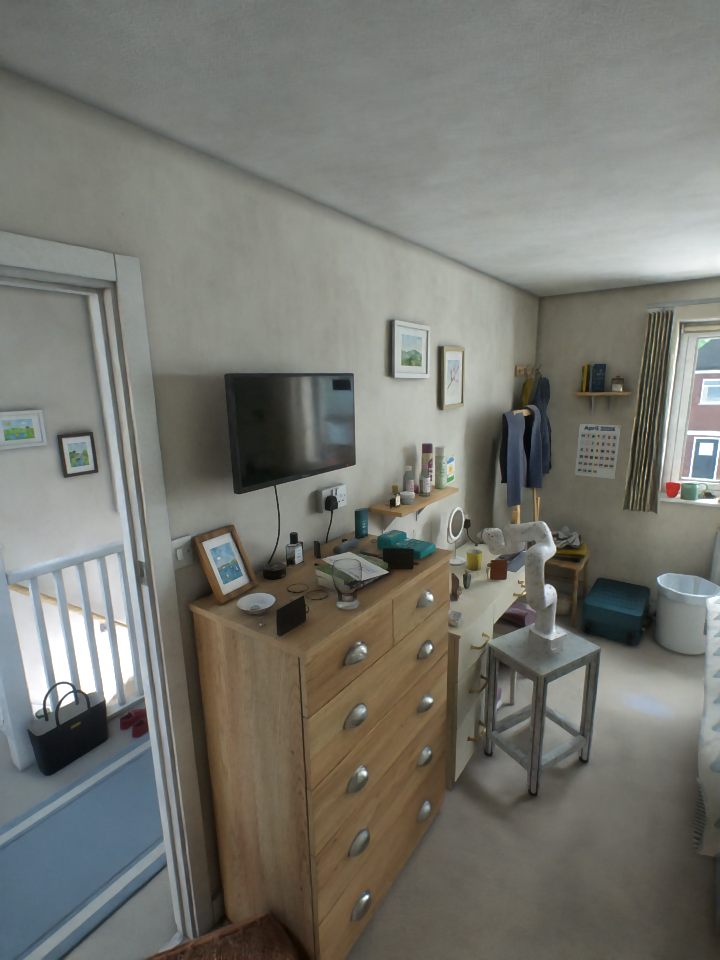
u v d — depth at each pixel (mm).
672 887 1677
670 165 1391
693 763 2208
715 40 872
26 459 2989
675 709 2566
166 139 1176
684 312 3151
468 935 1546
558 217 1824
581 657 2038
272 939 1259
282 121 1111
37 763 2240
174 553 1315
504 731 2434
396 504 2042
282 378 1410
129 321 1139
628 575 3656
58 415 3107
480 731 2274
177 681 1364
